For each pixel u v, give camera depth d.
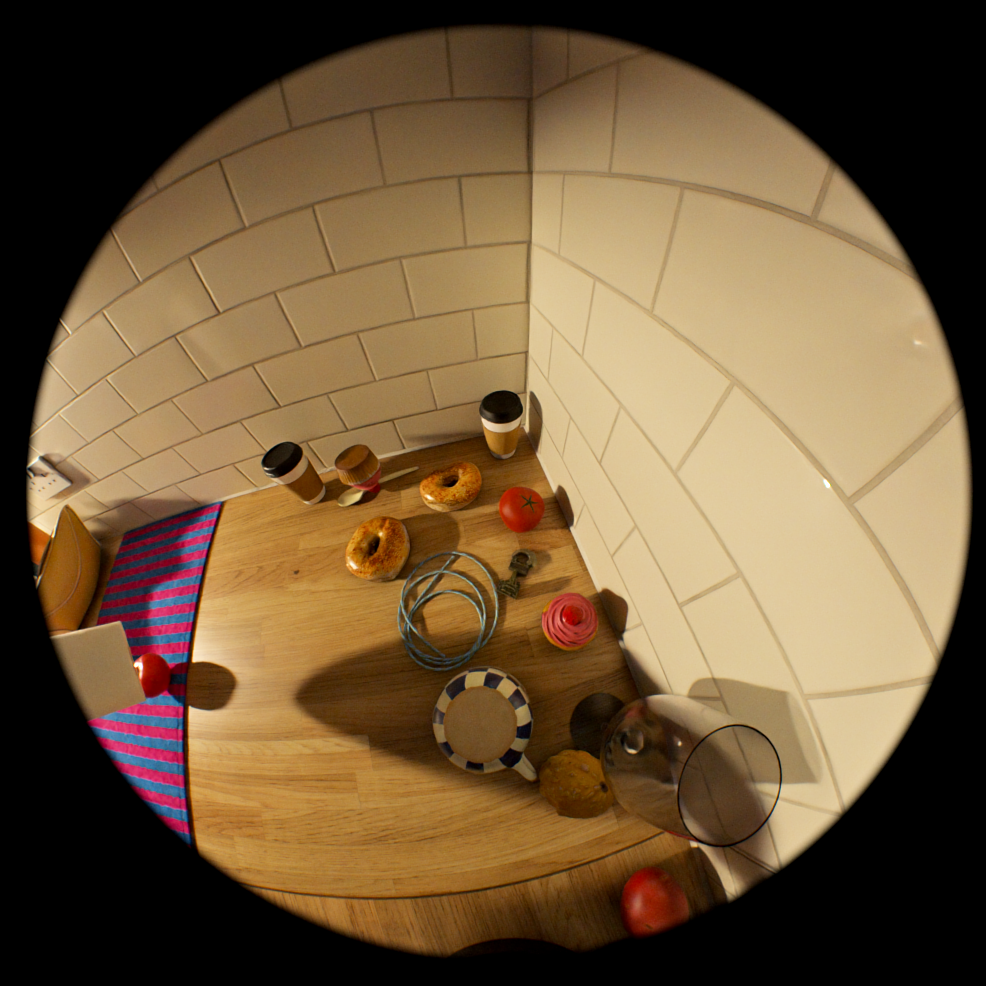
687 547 0.182
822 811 0.069
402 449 0.506
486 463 0.488
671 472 0.183
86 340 0.178
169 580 0.367
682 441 0.166
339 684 0.300
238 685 0.289
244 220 0.188
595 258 0.192
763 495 0.118
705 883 0.147
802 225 0.061
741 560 0.137
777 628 0.116
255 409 0.359
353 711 0.283
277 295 0.260
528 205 0.256
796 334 0.082
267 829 0.191
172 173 0.119
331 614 0.350
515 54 0.128
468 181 0.225
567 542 0.399
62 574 0.263
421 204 0.234
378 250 0.260
